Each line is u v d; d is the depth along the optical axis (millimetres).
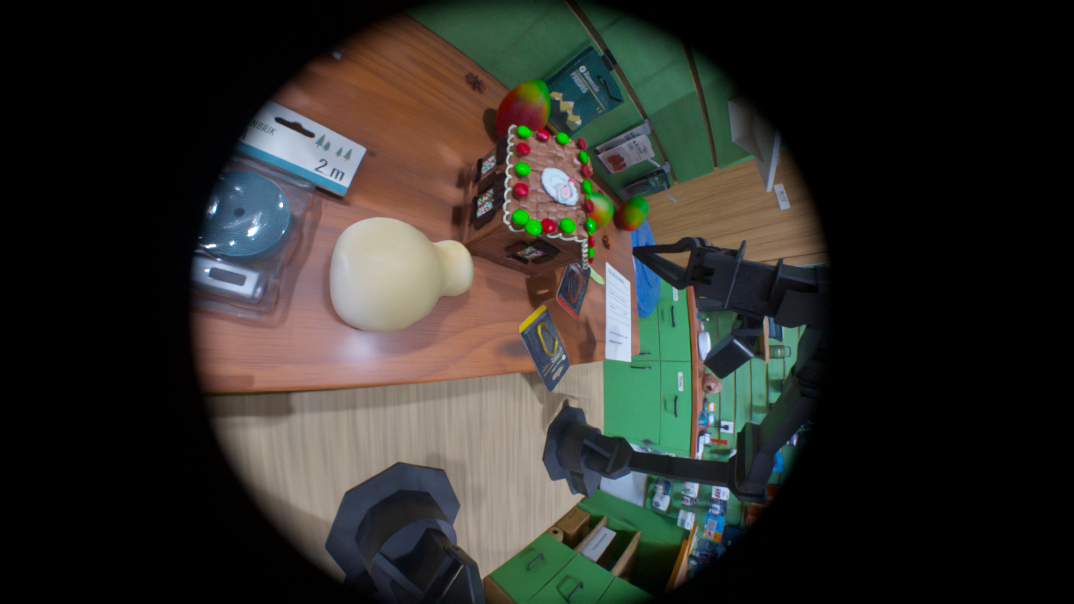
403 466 307
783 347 980
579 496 626
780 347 992
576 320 371
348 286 107
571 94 287
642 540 1122
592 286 422
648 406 1288
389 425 311
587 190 186
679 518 1257
